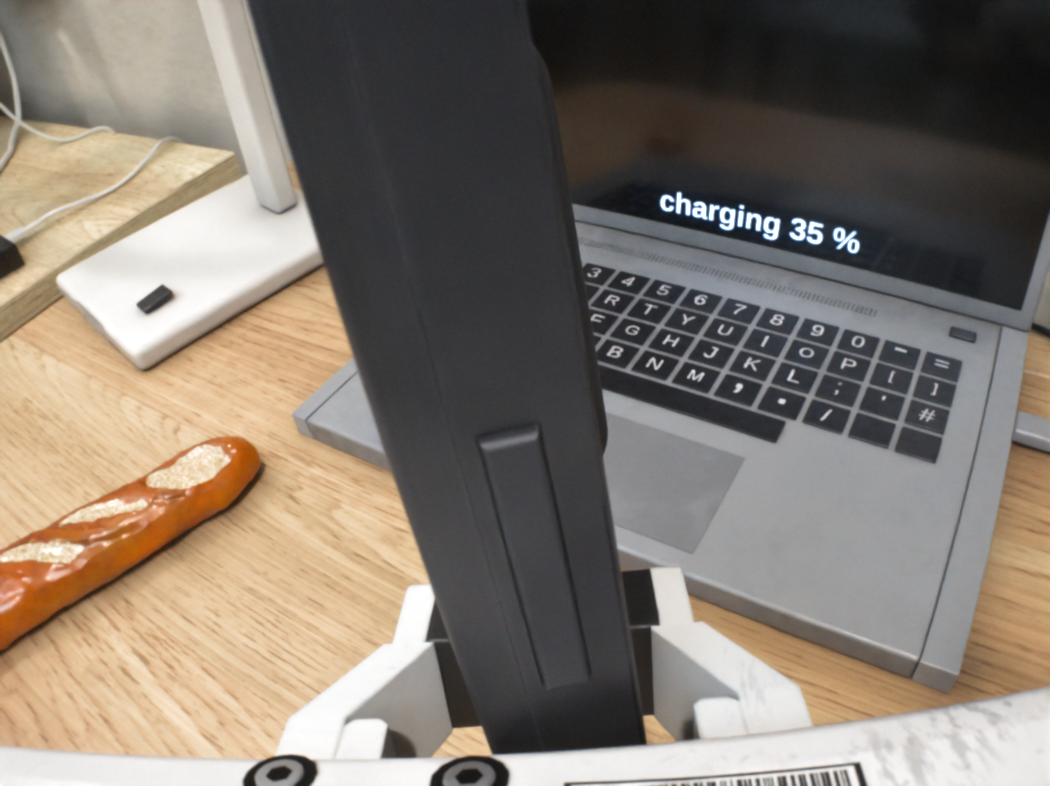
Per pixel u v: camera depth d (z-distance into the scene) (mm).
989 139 360
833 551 311
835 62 382
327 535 361
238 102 510
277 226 547
